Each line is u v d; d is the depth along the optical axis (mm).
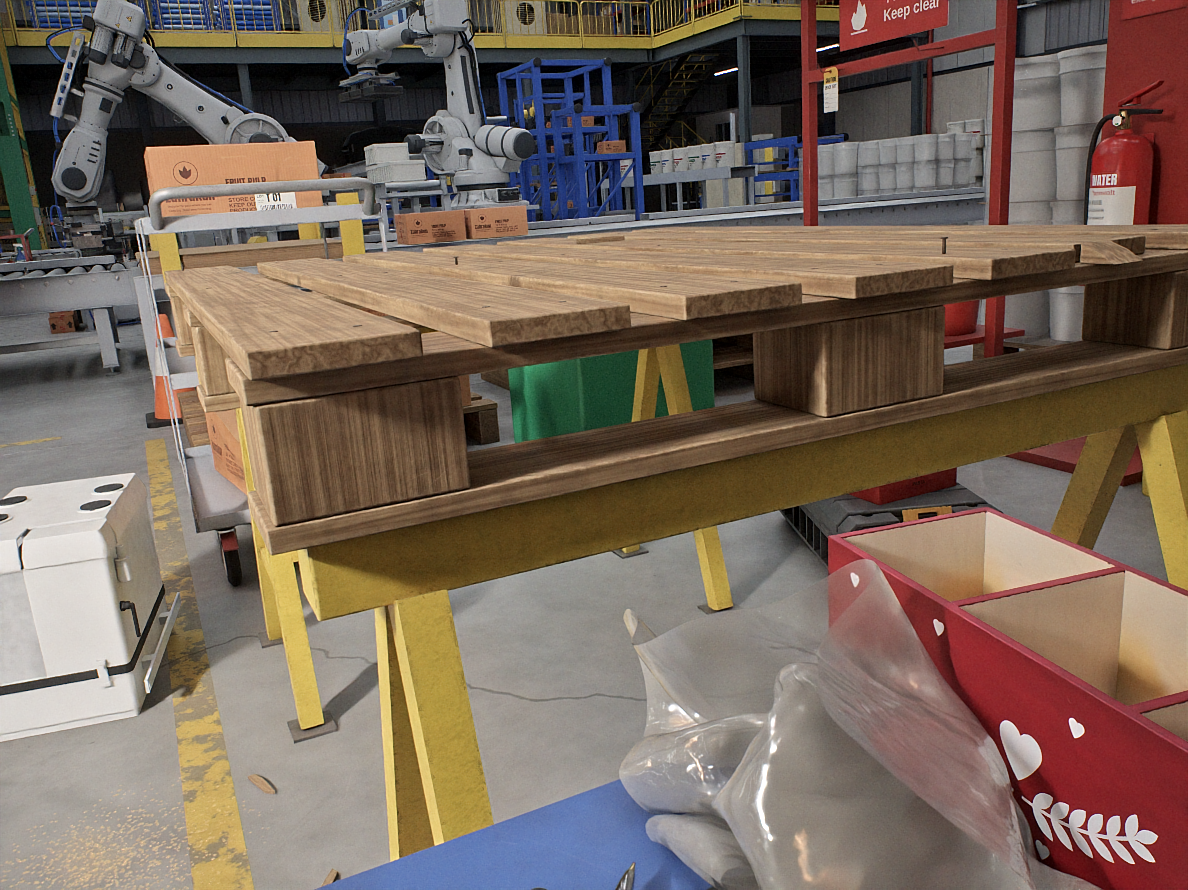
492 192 8868
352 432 600
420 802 816
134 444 3753
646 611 1938
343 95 10374
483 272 1048
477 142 9122
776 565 2127
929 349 804
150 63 8202
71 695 1618
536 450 732
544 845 378
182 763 1504
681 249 1232
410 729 767
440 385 620
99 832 1347
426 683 652
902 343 790
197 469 2679
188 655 1880
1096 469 1069
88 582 1584
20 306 5300
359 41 9857
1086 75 3538
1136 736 289
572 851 373
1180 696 300
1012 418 896
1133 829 295
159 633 1889
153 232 1977
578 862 367
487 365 632
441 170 9350
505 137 8815
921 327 795
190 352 1525
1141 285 961
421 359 611
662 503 739
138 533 1828
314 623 1989
